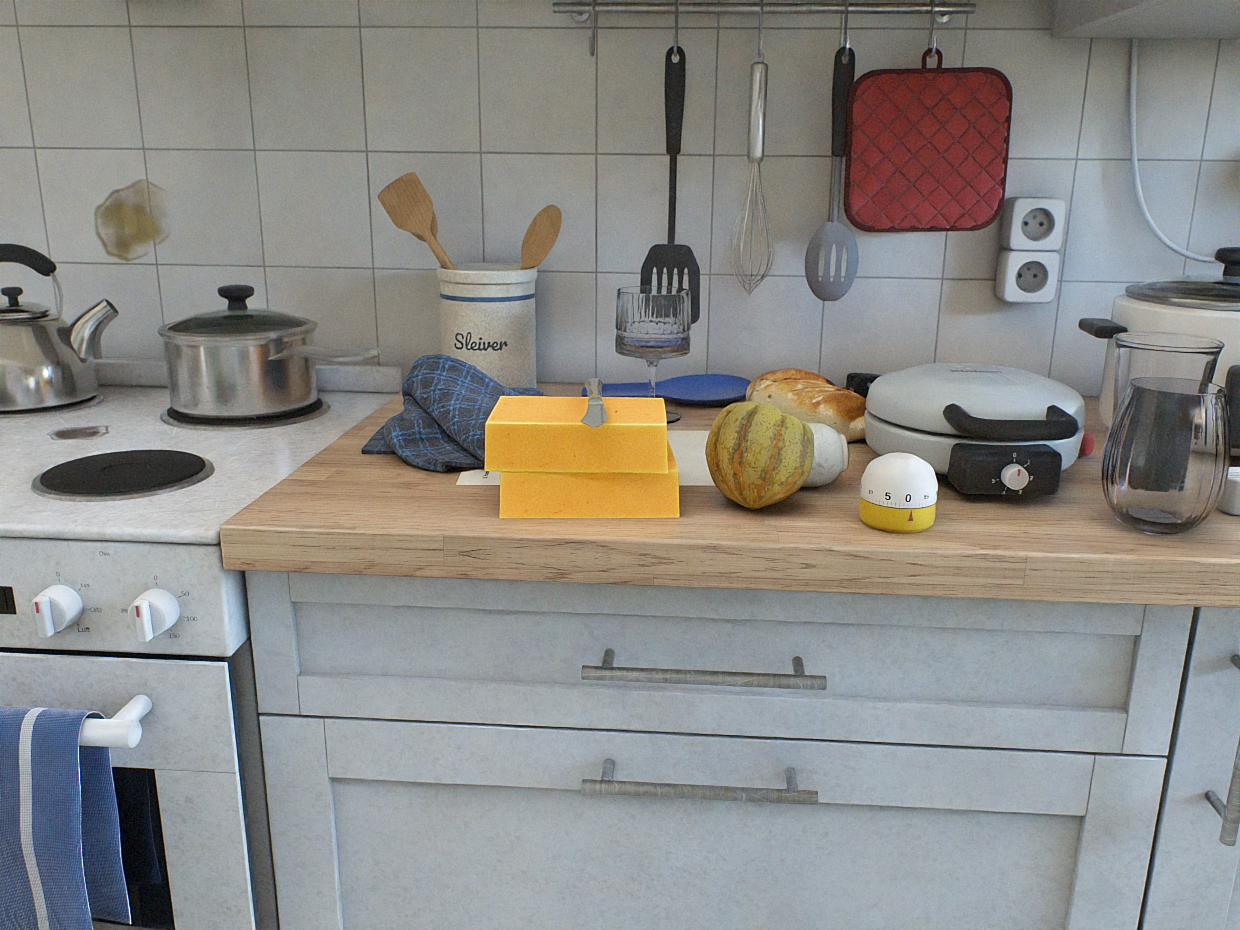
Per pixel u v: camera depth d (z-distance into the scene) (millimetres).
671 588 878
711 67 1299
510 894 985
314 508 896
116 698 904
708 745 917
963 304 1358
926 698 898
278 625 914
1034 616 862
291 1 1313
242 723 953
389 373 1377
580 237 1369
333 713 935
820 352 1388
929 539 838
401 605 900
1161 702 875
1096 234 1322
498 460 861
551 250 1376
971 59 1276
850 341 1381
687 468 1027
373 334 1425
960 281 1350
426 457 1022
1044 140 1296
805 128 1311
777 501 897
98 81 1357
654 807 947
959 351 1375
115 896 932
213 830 935
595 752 927
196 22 1328
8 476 1004
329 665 930
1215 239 1314
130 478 975
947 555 815
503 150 1345
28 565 881
